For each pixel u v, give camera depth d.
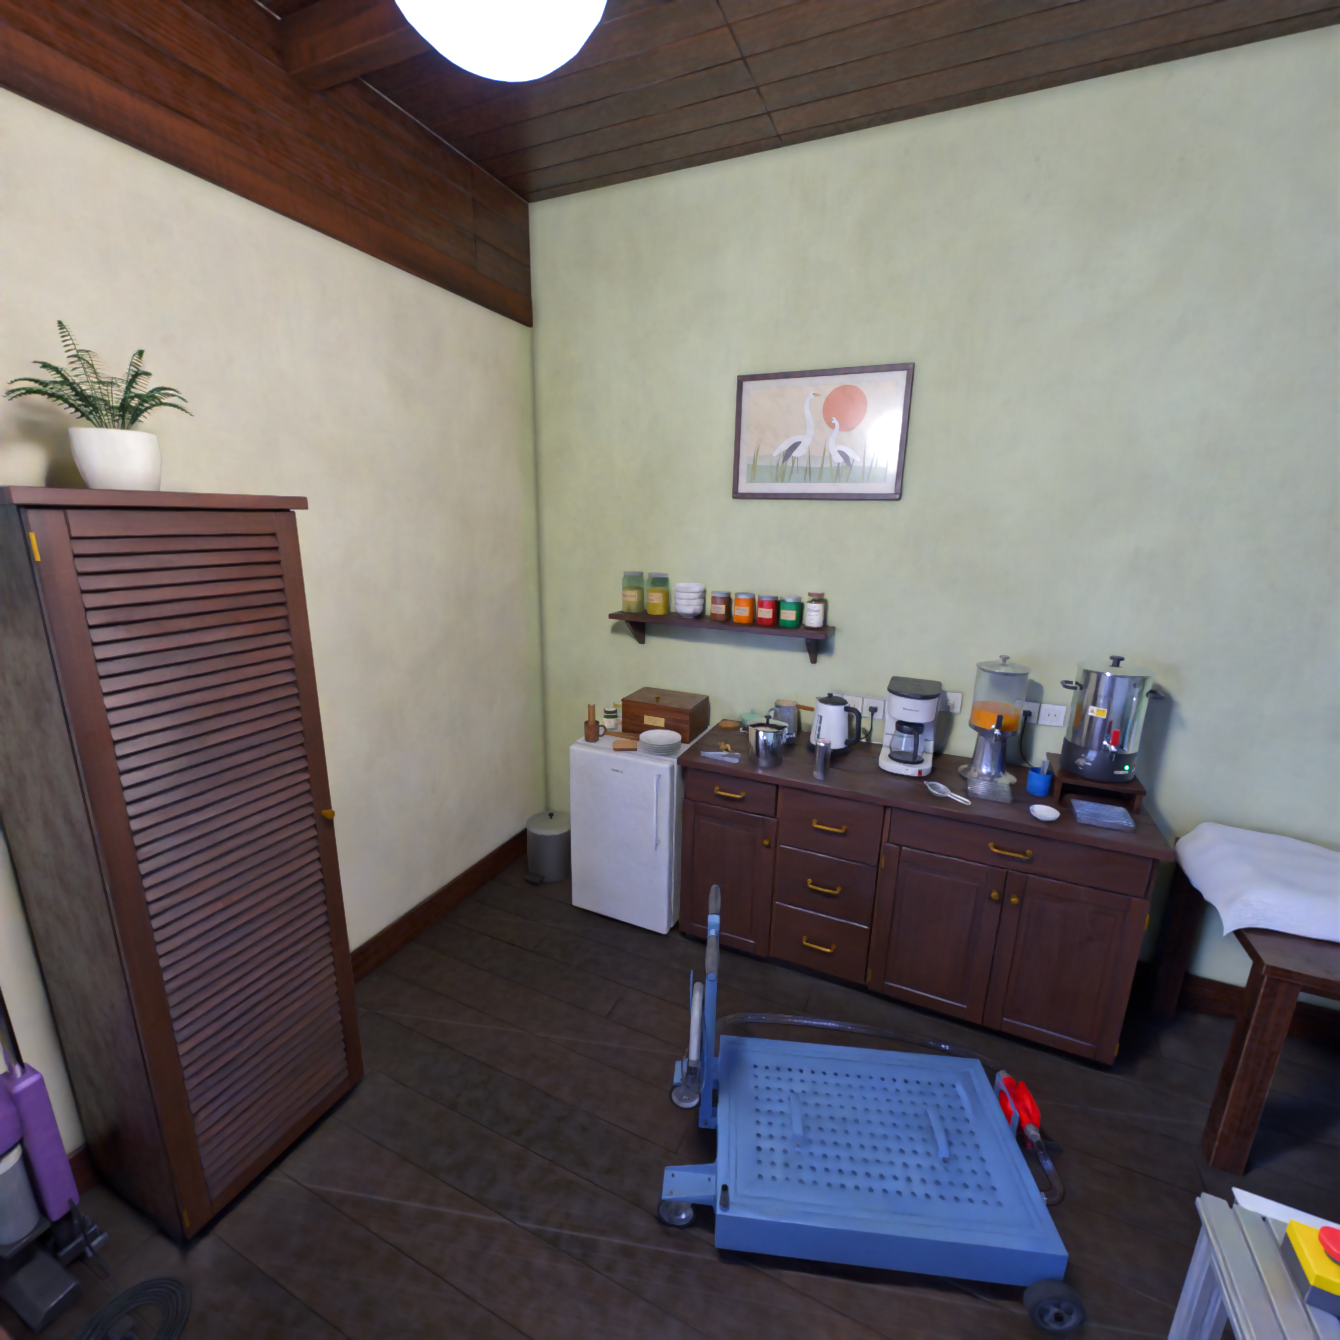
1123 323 2.049
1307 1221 0.876
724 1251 1.565
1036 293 2.127
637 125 2.233
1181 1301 0.940
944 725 2.552
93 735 1.213
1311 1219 0.879
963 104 2.085
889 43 1.826
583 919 2.832
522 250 2.810
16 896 1.476
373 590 2.296
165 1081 1.410
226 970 1.507
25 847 1.400
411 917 2.647
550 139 2.328
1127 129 1.945
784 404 2.535
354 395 2.133
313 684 1.631
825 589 2.635
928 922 2.194
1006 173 2.092
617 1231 1.603
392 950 2.570
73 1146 1.639
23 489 1.068
